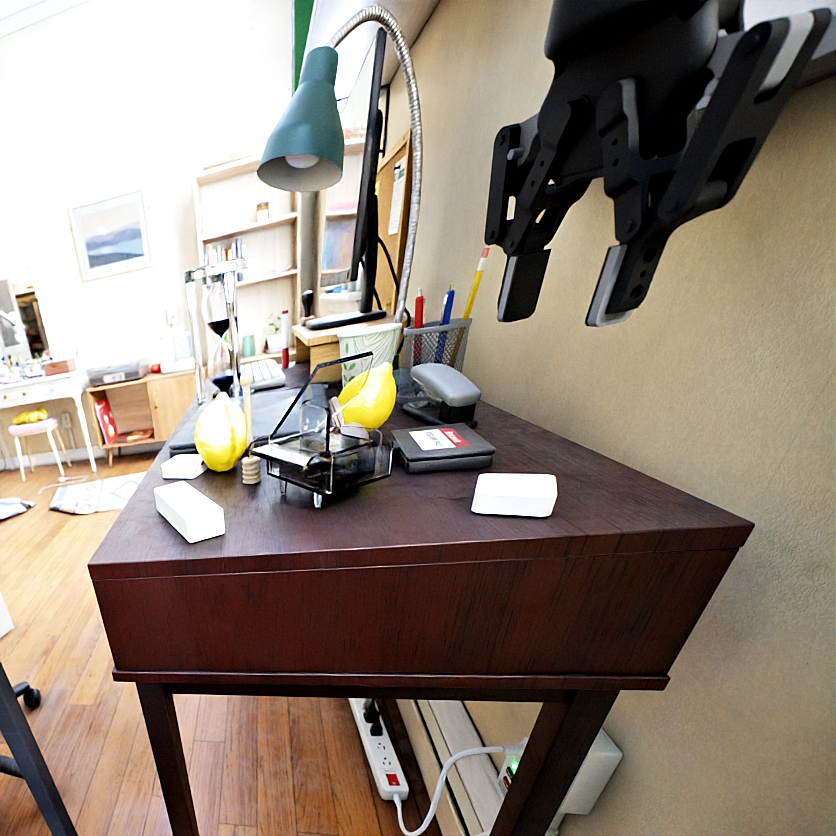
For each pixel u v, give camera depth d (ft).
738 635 1.202
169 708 1.666
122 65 8.939
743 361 1.168
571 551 1.000
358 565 1.125
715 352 1.240
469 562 1.064
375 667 1.284
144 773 3.724
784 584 1.090
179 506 1.331
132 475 11.099
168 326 11.219
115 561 1.281
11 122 9.763
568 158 0.804
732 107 0.600
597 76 0.737
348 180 2.703
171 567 1.245
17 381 11.297
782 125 1.063
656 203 0.711
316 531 1.216
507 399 2.305
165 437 11.343
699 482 1.298
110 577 1.308
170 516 1.405
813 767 1.042
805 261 1.028
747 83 0.583
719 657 1.255
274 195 9.404
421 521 1.158
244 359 10.351
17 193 10.416
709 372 1.258
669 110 0.673
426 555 1.075
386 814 3.085
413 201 2.131
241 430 1.664
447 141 2.906
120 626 1.403
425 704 3.185
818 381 1.011
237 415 1.652
